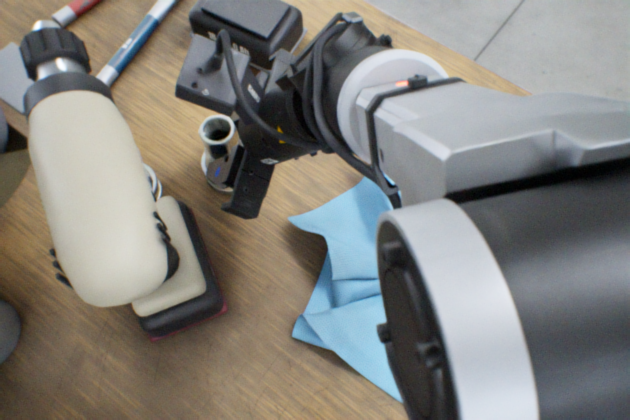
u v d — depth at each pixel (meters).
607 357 0.103
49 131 0.335
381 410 0.493
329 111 0.301
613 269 0.106
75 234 0.310
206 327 0.525
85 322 0.529
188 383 0.505
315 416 0.492
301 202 0.574
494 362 0.099
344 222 0.558
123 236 0.311
